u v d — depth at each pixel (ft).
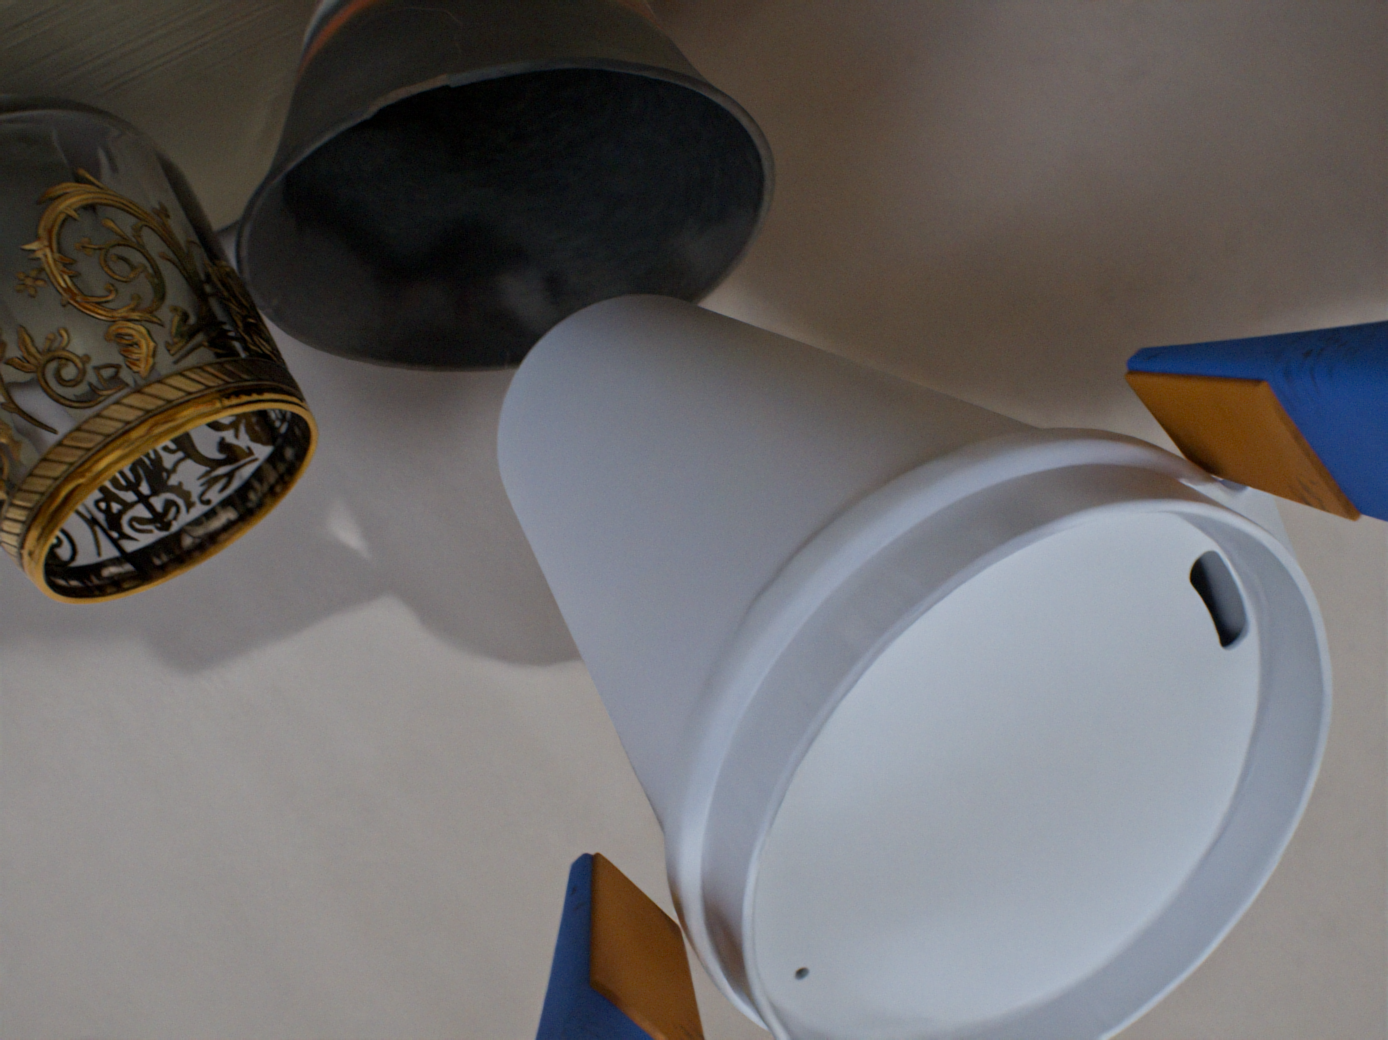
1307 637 0.457
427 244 1.044
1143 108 1.479
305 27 0.966
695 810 0.416
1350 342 0.327
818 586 0.397
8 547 0.725
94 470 0.682
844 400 0.527
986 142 1.412
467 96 1.061
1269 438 0.381
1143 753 0.488
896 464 0.444
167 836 1.014
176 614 1.075
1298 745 0.486
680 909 0.440
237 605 1.087
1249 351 0.377
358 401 1.170
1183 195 1.444
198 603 1.082
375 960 1.012
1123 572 0.443
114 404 0.687
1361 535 1.331
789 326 1.282
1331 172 1.507
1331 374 0.325
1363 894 1.190
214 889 1.007
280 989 0.991
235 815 1.030
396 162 1.030
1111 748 0.480
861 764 0.435
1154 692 0.476
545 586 1.144
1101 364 1.339
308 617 1.095
